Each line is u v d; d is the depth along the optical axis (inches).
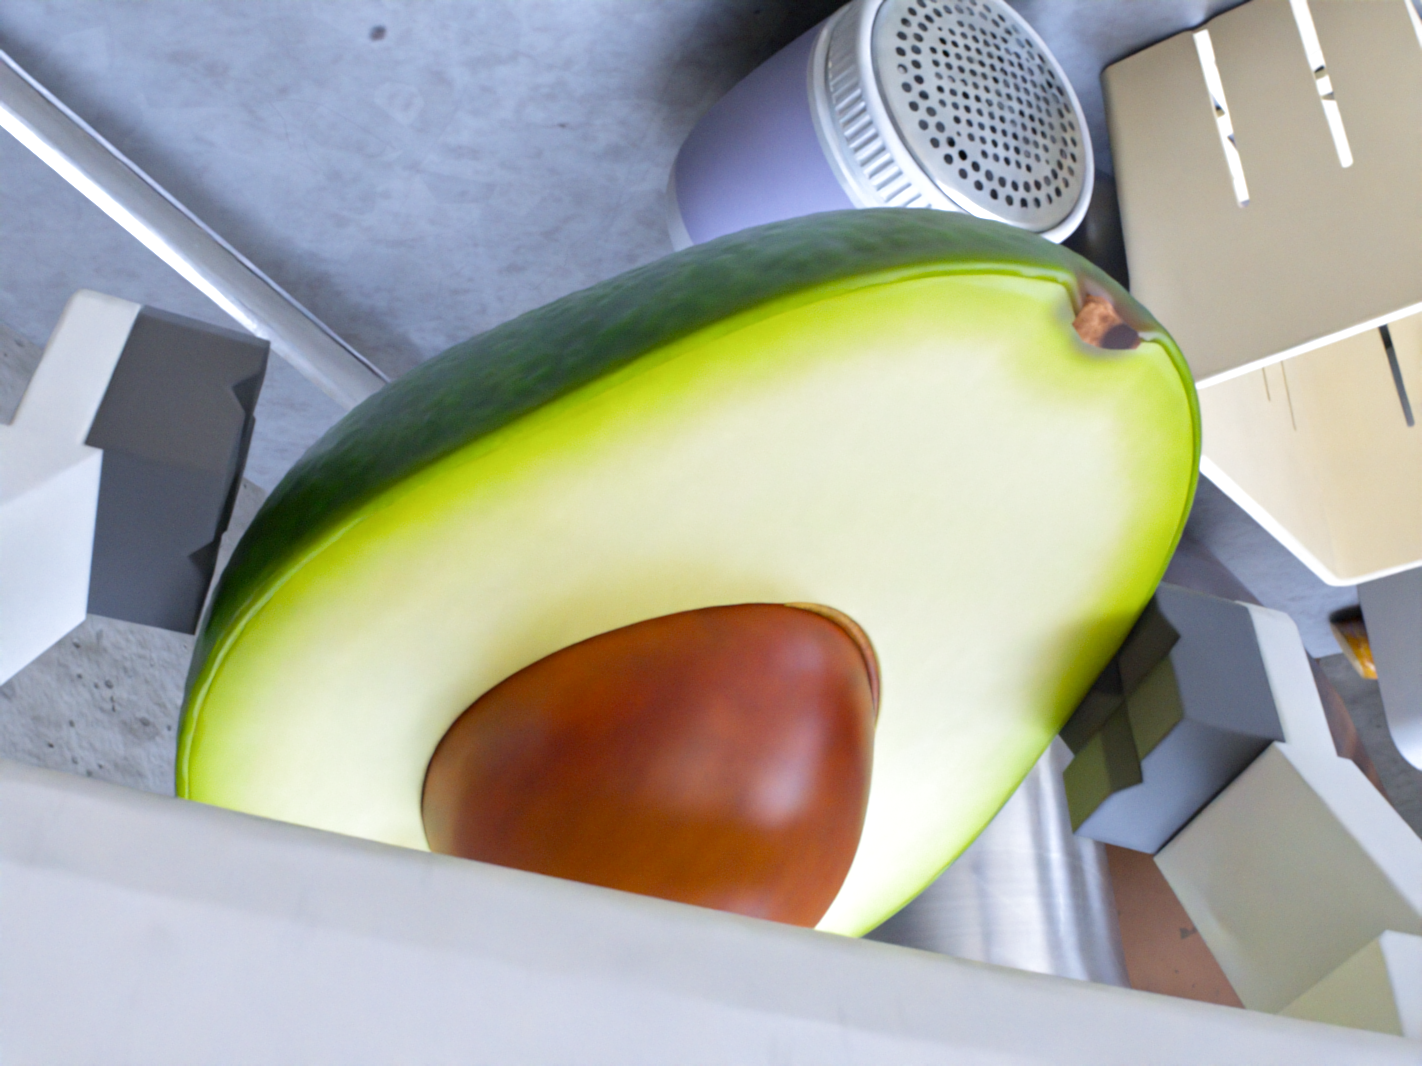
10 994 2.69
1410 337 15.92
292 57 12.60
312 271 15.43
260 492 23.29
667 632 4.65
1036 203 11.70
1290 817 4.83
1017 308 4.18
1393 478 15.71
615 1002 3.10
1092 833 5.27
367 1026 2.89
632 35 12.66
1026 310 4.19
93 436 4.06
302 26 12.28
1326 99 13.70
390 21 12.31
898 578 4.78
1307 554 15.00
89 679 19.00
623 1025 3.07
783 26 12.67
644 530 4.43
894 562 4.73
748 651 4.64
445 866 3.22
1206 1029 3.59
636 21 12.51
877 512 4.58
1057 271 4.14
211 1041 2.77
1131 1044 3.47
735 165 11.89
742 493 4.42
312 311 16.09
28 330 16.00
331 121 13.37
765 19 12.58
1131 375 4.43
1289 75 12.13
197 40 12.32
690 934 3.30
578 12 12.37
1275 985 4.97
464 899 3.16
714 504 4.42
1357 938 4.68
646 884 4.52
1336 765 4.87
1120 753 5.17
